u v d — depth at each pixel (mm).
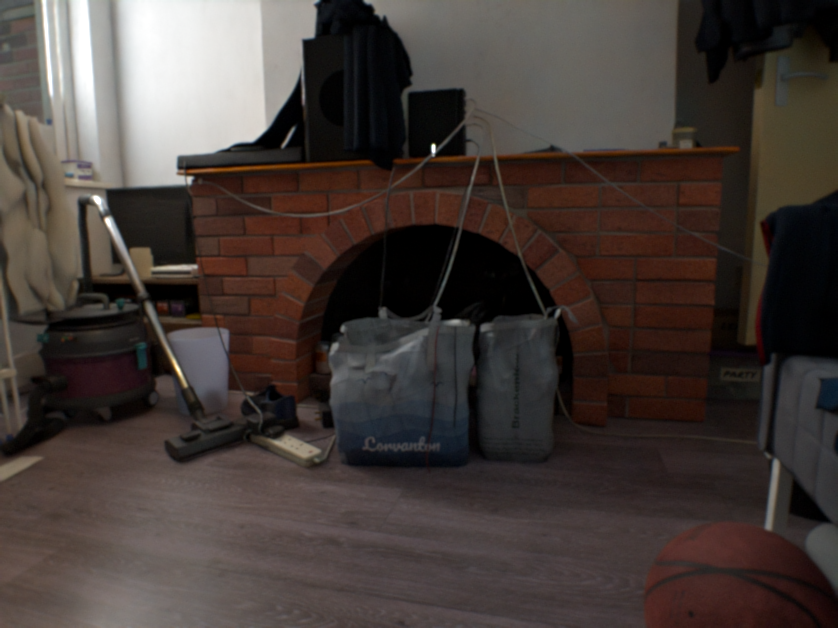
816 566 649
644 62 1759
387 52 1730
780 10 1385
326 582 967
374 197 1802
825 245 887
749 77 1957
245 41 2432
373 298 2406
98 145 2563
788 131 1669
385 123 1741
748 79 1958
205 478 1377
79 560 1027
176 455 1467
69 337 1653
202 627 854
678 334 1669
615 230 1669
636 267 1675
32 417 1542
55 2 2437
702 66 1991
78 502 1252
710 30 1565
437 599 919
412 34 1933
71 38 2505
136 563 1021
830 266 898
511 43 1854
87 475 1393
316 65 1802
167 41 2532
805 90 1652
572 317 1492
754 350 1875
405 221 1735
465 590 941
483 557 1035
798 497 1133
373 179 1838
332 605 907
